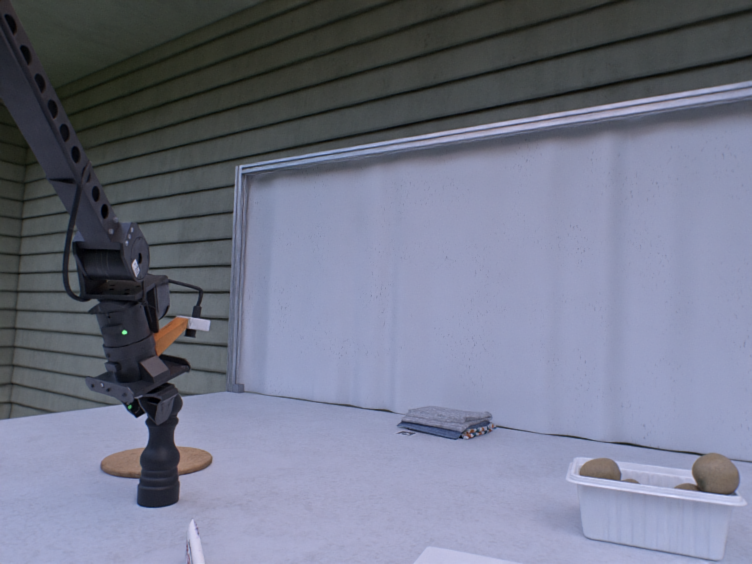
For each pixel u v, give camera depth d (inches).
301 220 70.98
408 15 76.57
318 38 86.09
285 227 72.02
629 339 50.03
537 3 66.22
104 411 56.56
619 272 50.46
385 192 64.36
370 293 64.34
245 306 74.95
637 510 26.11
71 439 44.17
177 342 101.93
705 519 25.08
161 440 30.12
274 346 71.62
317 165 70.03
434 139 59.27
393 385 62.00
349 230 67.02
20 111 20.39
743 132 45.84
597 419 50.16
